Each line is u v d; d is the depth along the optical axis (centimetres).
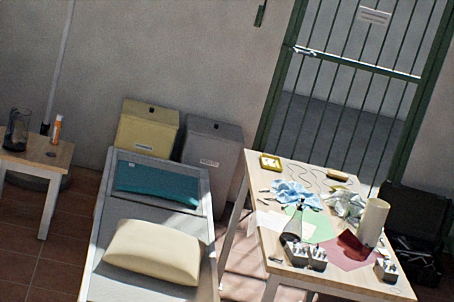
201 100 593.2
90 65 582.2
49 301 441.5
